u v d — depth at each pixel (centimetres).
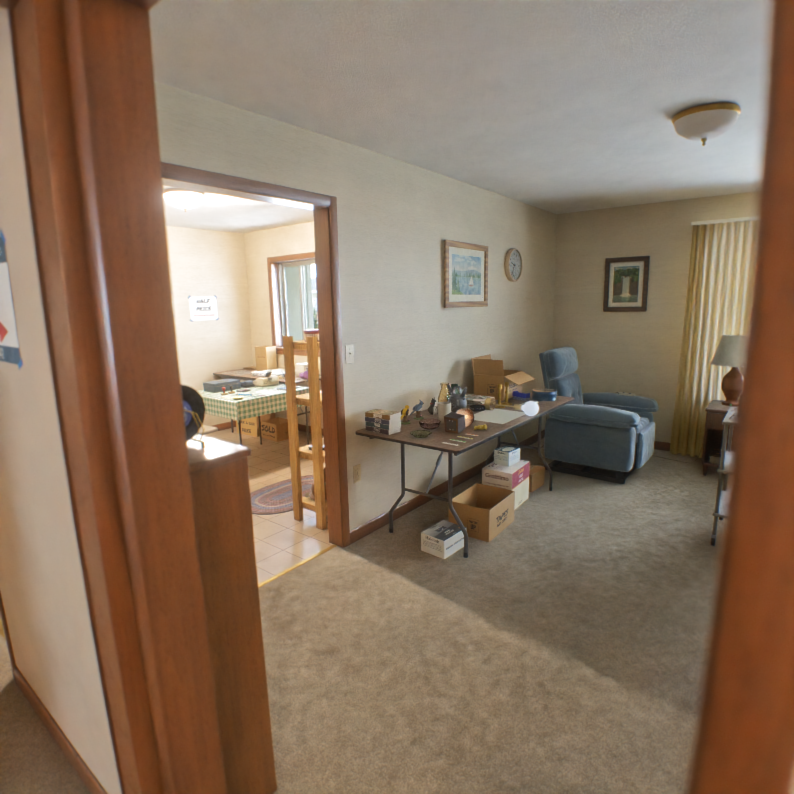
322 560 303.8
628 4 153.6
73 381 93.5
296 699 195.0
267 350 608.8
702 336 457.0
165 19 156.7
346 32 168.7
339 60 188.6
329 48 179.3
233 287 627.3
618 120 256.9
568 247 535.9
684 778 156.3
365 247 308.5
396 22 163.2
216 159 225.5
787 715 32.7
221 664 135.7
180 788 110.8
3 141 113.2
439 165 339.4
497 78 206.8
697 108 235.9
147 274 94.8
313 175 270.7
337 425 304.8
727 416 305.3
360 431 313.1
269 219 534.7
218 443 141.1
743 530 33.1
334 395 301.6
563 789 154.5
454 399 351.4
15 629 189.6
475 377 412.2
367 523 335.2
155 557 101.5
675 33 170.7
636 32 170.3
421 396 371.4
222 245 609.3
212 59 184.4
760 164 30.2
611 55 187.1
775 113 28.8
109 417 94.5
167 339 99.2
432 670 209.4
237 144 232.9
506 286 461.1
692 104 235.0
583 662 211.4
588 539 322.3
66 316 88.9
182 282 574.3
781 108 28.5
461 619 243.6
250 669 143.8
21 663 193.9
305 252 567.9
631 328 509.6
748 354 32.2
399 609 252.8
